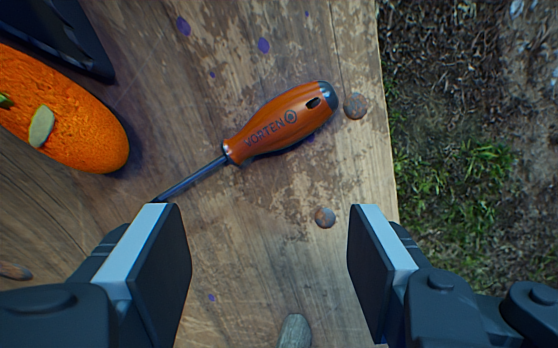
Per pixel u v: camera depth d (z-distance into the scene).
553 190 0.781
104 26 0.187
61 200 0.231
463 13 0.617
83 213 0.235
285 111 0.181
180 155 0.215
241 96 0.198
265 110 0.184
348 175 0.223
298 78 0.193
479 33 0.628
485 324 0.061
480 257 0.876
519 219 0.810
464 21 0.619
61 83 0.179
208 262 0.256
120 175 0.221
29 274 0.260
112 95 0.199
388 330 0.073
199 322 0.286
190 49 0.187
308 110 0.181
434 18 0.614
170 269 0.074
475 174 0.766
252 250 0.251
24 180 0.226
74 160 0.186
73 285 0.050
